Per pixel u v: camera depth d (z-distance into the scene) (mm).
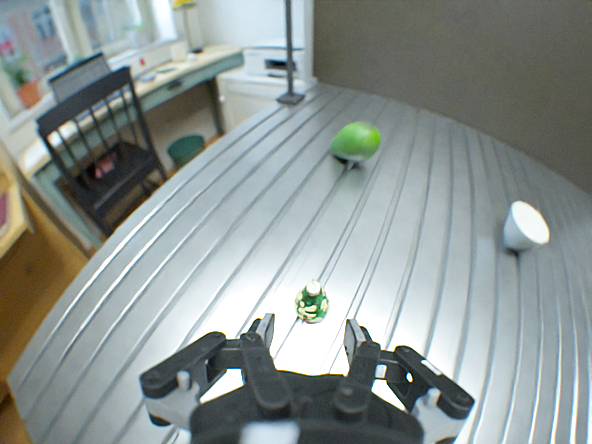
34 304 555
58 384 156
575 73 245
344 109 578
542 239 234
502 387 163
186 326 230
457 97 502
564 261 255
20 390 135
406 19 422
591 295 202
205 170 401
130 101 722
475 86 451
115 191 788
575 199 361
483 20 319
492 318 219
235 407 65
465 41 384
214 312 242
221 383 194
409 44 469
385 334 235
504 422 140
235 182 377
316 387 82
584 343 159
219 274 273
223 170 400
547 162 439
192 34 1199
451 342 209
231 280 277
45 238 582
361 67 585
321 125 494
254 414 63
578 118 303
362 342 121
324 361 211
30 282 535
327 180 375
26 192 485
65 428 124
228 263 283
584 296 205
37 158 481
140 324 227
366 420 62
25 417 112
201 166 409
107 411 154
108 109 604
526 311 215
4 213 297
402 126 503
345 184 369
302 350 217
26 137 599
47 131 427
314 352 216
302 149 440
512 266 262
